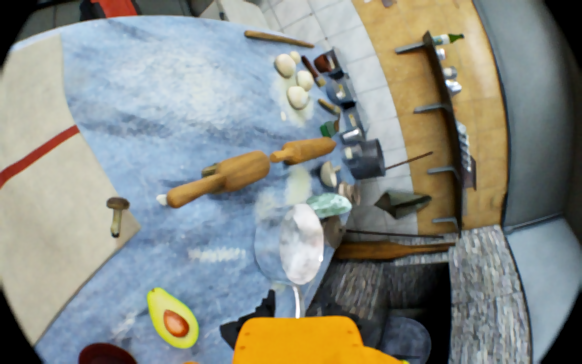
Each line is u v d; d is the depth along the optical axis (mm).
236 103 495
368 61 1128
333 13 1056
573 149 492
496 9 523
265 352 112
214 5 881
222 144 442
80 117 197
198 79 403
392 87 1140
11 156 89
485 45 706
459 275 985
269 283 484
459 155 943
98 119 224
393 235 1535
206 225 376
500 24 565
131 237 251
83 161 201
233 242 422
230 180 365
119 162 254
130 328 201
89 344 131
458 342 614
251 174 412
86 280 171
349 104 1317
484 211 1143
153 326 235
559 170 642
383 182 1456
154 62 311
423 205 1349
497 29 598
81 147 199
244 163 400
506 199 1002
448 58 882
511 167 918
